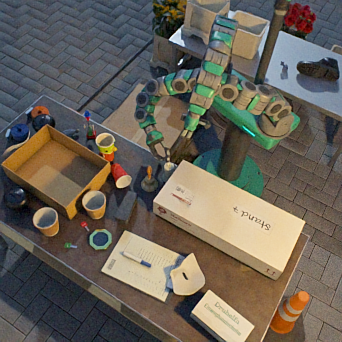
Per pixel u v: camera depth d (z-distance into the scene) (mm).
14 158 1903
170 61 3432
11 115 3170
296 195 2889
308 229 2733
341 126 3282
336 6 4245
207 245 1790
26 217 1823
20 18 3859
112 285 1668
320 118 3319
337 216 2803
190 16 2890
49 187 1913
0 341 2242
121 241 1775
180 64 3290
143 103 1912
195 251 1771
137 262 1725
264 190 2897
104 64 3556
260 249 1653
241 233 1690
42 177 1943
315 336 2342
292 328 2339
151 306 1628
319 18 4109
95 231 1790
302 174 2991
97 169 1985
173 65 3182
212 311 1560
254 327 1602
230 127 2349
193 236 1812
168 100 3119
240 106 1827
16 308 2346
